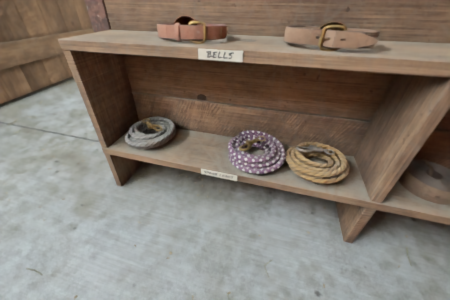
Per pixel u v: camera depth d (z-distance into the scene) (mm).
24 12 1320
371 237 582
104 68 577
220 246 562
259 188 733
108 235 589
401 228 605
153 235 588
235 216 639
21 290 478
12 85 1316
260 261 530
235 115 643
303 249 555
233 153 554
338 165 508
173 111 703
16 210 659
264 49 369
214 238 581
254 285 486
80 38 473
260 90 577
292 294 471
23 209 662
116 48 436
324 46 354
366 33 333
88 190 726
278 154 550
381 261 529
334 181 483
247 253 547
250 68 551
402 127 404
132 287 483
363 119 544
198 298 465
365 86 499
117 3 556
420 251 550
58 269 515
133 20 569
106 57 577
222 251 551
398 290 477
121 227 609
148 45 412
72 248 558
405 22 416
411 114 385
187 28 401
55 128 1072
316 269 514
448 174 486
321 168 509
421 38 422
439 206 459
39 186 742
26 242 572
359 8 424
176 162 584
